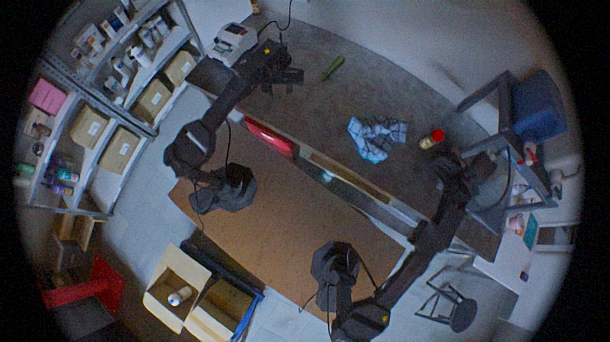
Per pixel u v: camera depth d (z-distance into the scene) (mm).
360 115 767
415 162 732
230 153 877
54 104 656
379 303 347
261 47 409
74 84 690
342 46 846
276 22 867
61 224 1010
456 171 379
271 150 884
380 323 341
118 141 1305
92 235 1434
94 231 1445
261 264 782
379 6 619
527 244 799
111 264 1390
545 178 419
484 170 303
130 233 1473
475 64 567
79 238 1207
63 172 869
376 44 809
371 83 803
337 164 740
